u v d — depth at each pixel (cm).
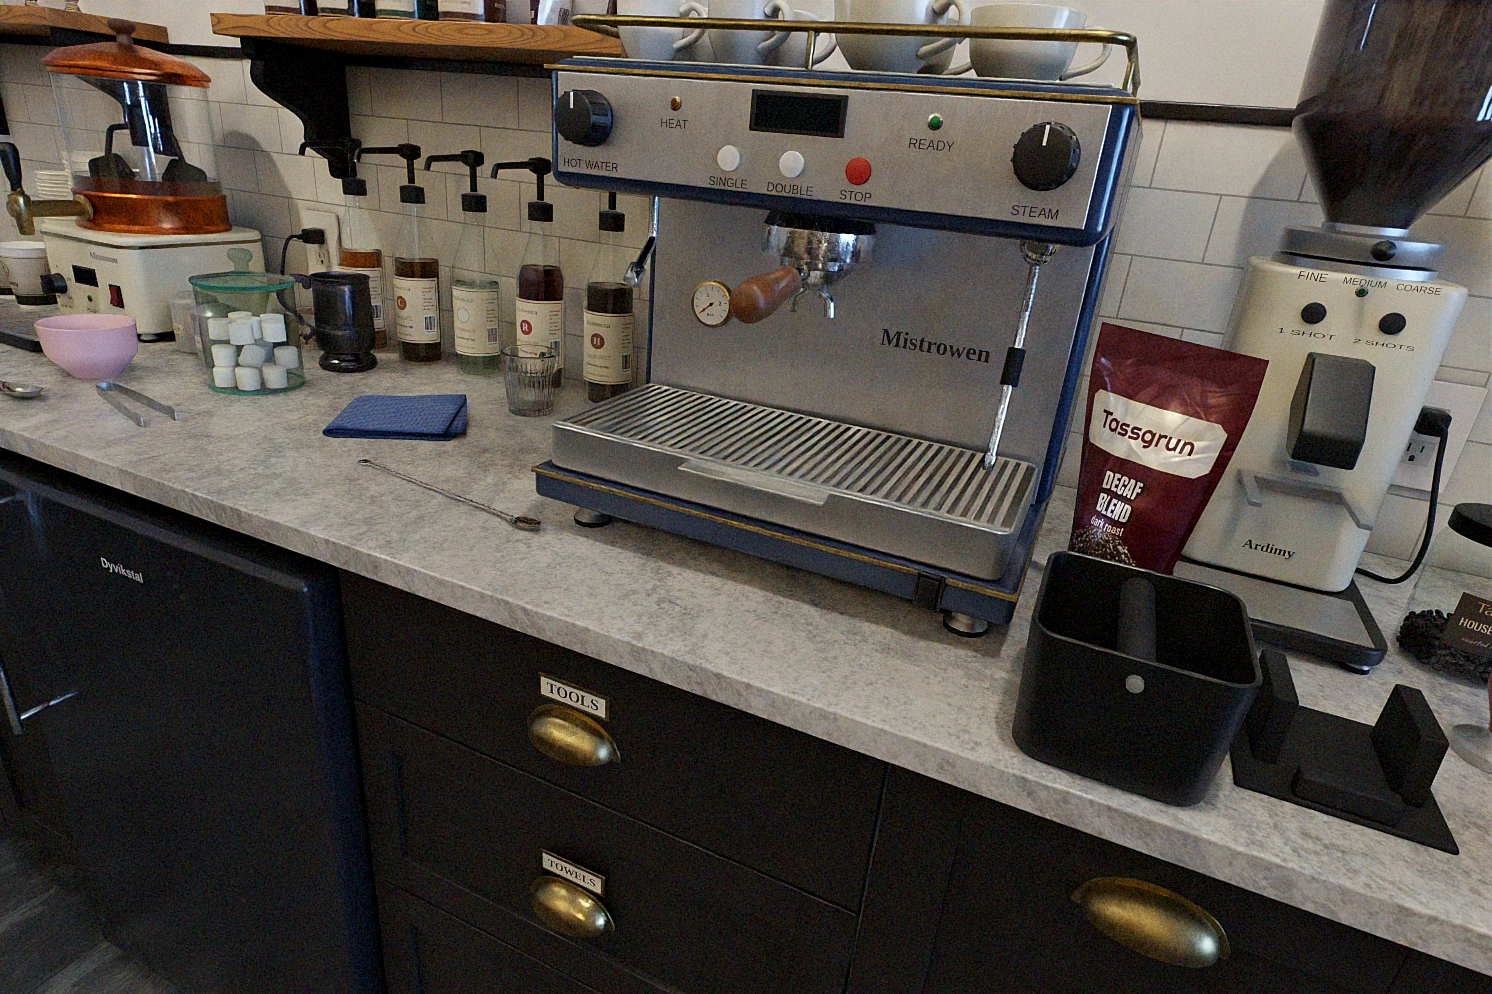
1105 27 94.8
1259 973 57.6
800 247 70.7
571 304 135.5
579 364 138.6
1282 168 91.4
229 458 96.2
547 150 128.3
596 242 129.9
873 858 67.5
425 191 140.4
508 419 117.9
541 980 92.6
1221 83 92.0
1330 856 52.5
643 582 77.5
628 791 77.0
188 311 132.3
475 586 74.2
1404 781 56.7
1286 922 54.8
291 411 113.1
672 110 68.4
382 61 135.0
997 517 68.6
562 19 110.8
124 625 98.3
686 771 73.1
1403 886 50.7
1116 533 69.6
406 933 101.4
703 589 77.3
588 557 81.2
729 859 74.6
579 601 73.4
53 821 138.2
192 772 102.9
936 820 63.8
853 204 65.0
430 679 83.8
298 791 93.9
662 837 77.1
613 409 86.9
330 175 147.9
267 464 95.5
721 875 75.5
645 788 75.9
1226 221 95.1
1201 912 56.8
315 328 130.8
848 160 63.9
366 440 105.4
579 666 74.5
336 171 143.4
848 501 70.9
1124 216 99.1
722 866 75.0
